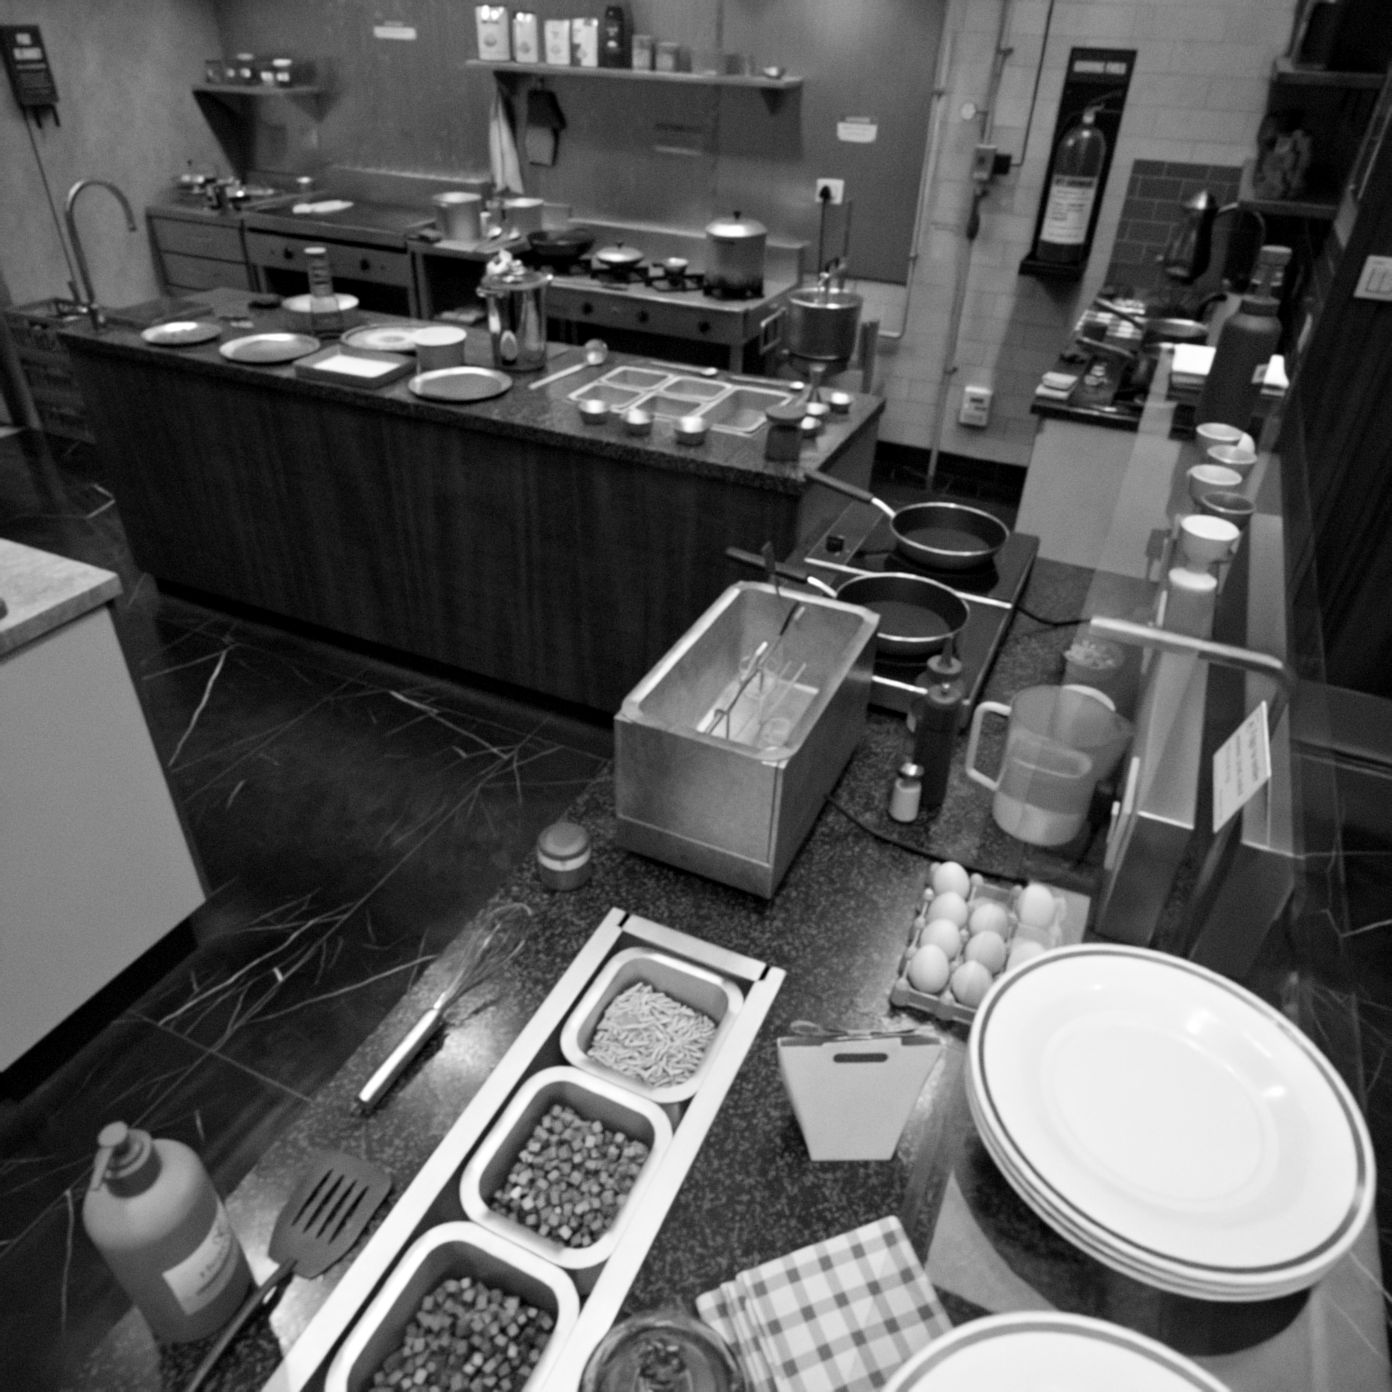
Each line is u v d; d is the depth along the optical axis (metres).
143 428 3.163
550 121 4.632
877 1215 0.908
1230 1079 0.521
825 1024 1.075
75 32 4.548
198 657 3.276
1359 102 3.020
